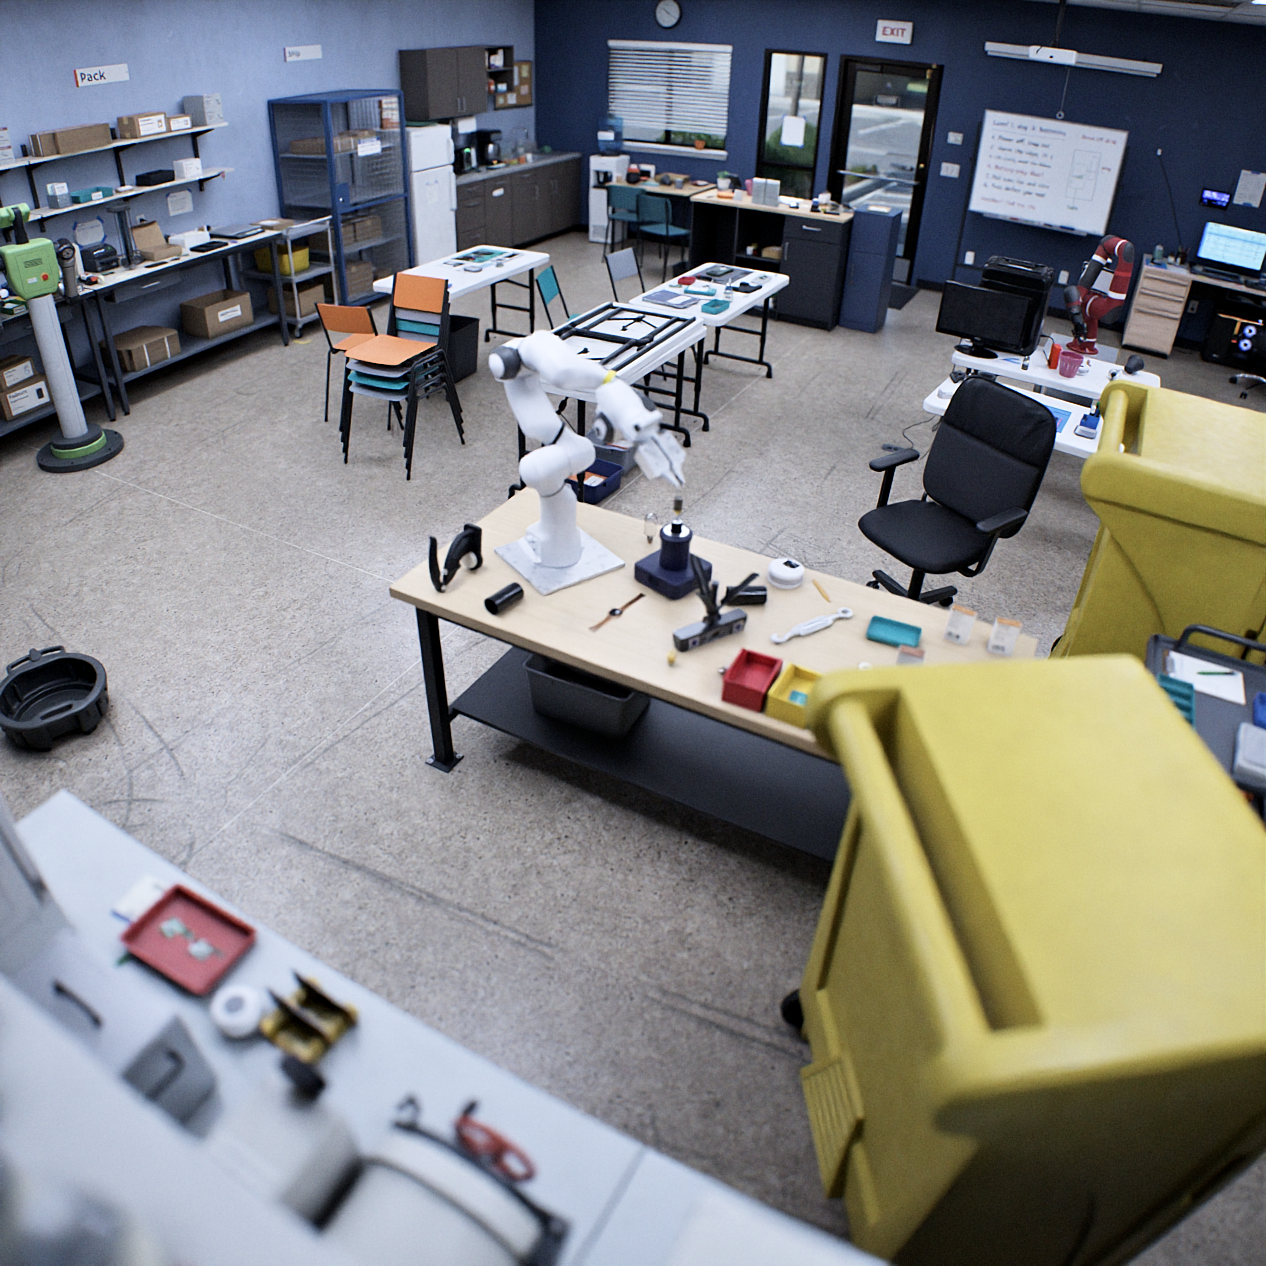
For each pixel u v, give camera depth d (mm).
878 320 7251
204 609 3933
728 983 2493
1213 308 7264
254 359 6574
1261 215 6692
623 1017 2402
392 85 7621
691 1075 2259
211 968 1510
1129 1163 1237
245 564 4240
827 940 1988
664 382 6206
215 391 6055
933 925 1204
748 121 8520
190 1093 1268
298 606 3965
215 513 4643
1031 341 5050
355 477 4981
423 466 5096
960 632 2552
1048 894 1203
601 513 3151
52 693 3428
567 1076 2253
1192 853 1248
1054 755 1431
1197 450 2486
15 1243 590
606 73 8942
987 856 1265
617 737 2994
